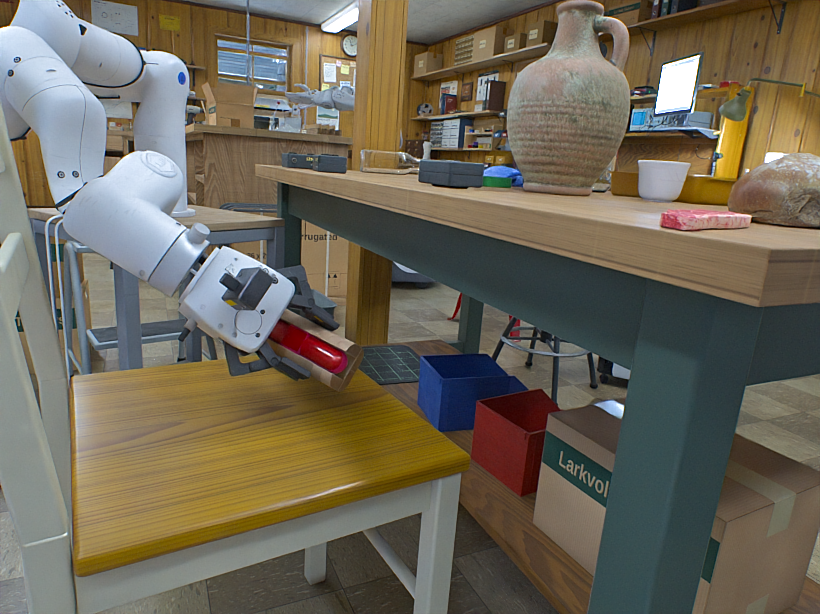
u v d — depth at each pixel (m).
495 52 5.463
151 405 0.690
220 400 0.718
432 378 1.250
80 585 0.450
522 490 0.996
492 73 5.881
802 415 1.981
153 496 0.510
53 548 0.429
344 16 5.784
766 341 0.439
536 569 0.817
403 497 0.611
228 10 6.052
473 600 1.019
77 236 0.574
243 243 2.760
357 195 0.835
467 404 1.225
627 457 0.442
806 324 0.458
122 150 5.402
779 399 2.119
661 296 0.406
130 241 0.574
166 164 0.649
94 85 0.977
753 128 3.393
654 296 0.412
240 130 2.931
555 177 0.847
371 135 1.736
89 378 0.756
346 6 5.640
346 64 6.751
